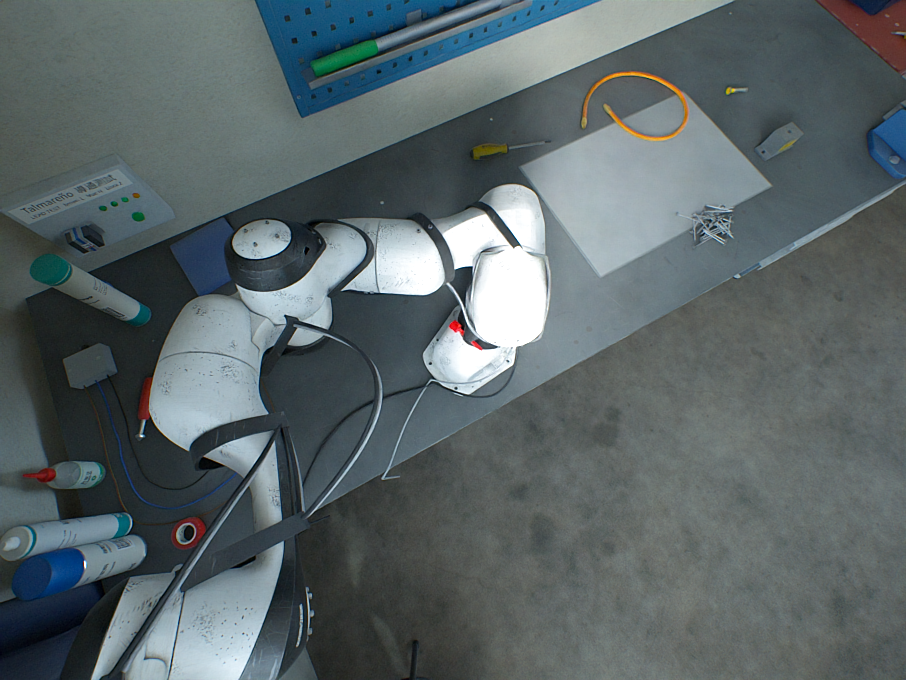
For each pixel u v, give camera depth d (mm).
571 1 958
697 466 1677
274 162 961
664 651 1480
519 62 1068
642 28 1187
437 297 961
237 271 471
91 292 779
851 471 1681
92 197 789
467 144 1097
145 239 968
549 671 1456
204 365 444
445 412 880
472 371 839
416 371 907
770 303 1904
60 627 686
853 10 1293
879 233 2028
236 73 754
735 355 1824
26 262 870
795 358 1825
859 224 2042
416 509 1611
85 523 702
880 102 1166
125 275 965
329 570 1541
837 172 1089
